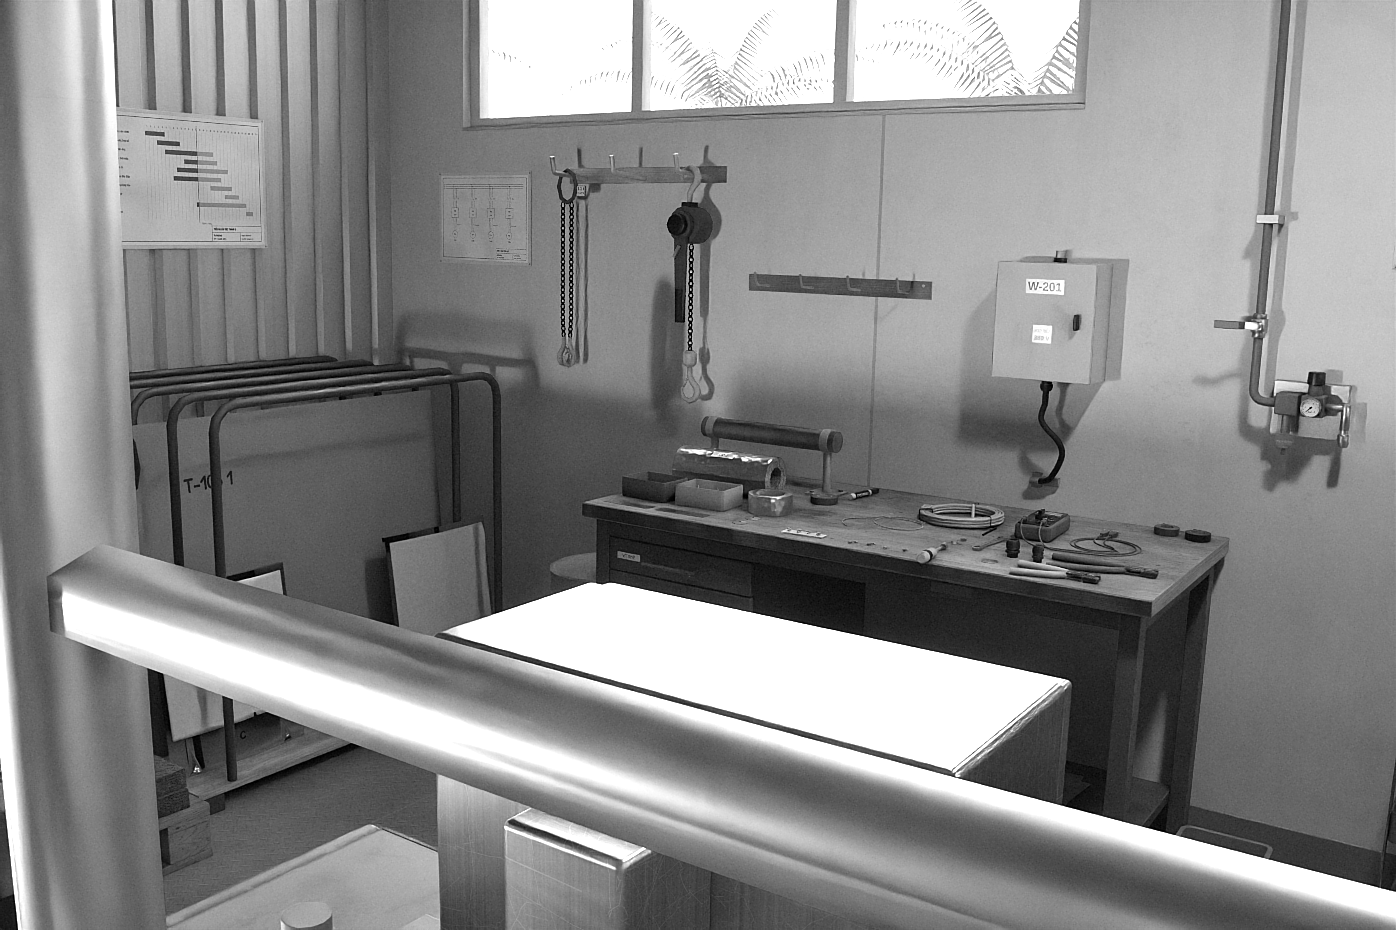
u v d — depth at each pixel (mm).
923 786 231
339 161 4516
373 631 312
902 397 3640
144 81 3866
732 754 249
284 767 3595
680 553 3290
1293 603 3111
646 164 4032
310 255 4463
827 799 234
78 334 371
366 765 3759
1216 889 199
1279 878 197
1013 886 210
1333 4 2878
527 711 275
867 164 3602
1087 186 3260
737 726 255
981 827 220
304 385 3742
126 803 402
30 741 387
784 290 3806
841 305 3710
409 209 4658
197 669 337
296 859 740
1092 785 3293
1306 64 2929
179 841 3099
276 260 4324
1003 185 3386
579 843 472
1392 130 2847
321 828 3353
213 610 338
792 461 3877
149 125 3872
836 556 2997
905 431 3649
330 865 733
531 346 4410
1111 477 3329
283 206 4345
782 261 3801
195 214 4042
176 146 3956
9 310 362
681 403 4082
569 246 4121
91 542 383
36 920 399
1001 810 222
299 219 4381
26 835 393
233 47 4083
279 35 4244
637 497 3474
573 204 4097
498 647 568
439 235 4589
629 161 4068
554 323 4337
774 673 542
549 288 4329
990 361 3475
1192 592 3160
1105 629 3393
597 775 260
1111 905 202
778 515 3296
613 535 3409
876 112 3558
